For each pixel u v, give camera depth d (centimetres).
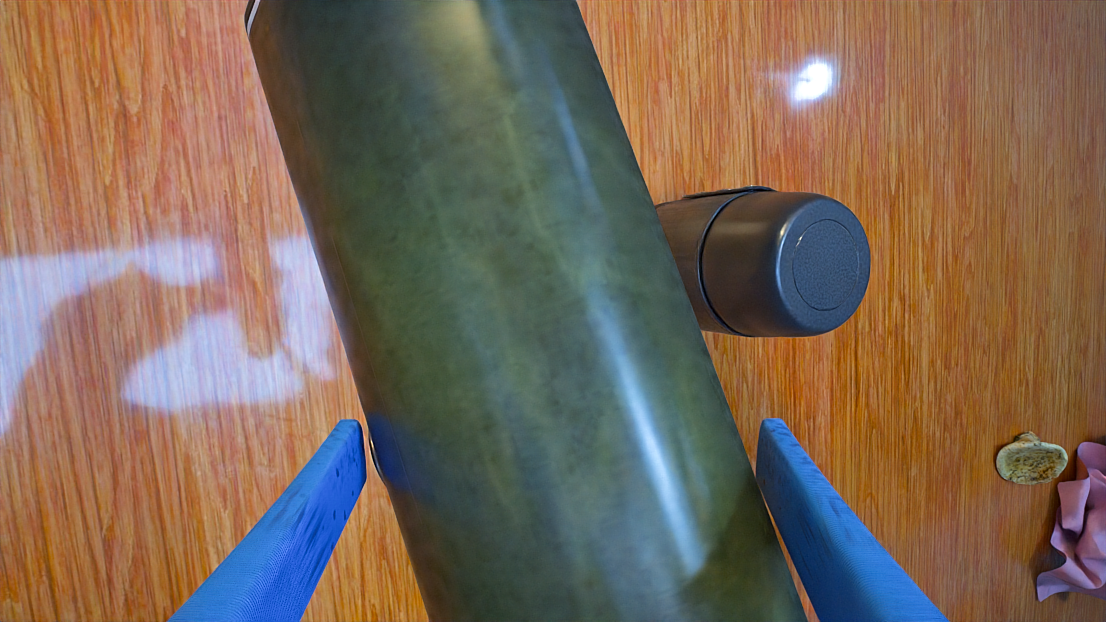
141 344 35.3
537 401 9.5
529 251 9.8
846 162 57.6
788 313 33.6
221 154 36.3
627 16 46.9
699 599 9.2
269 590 7.9
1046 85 70.4
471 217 9.9
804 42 54.4
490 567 9.6
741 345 54.0
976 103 65.2
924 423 65.4
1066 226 74.2
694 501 9.6
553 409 9.5
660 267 10.7
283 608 8.3
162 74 34.8
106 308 34.5
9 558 33.4
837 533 8.5
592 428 9.5
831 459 59.8
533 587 9.4
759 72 52.6
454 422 9.8
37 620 34.1
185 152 35.6
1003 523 73.3
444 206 9.9
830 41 55.7
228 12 35.9
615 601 9.2
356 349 11.0
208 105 35.9
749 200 36.3
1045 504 77.1
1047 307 73.7
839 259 34.7
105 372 34.7
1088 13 73.2
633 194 10.8
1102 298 79.2
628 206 10.6
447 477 9.9
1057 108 71.7
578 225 10.0
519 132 10.0
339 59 10.5
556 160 10.1
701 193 41.5
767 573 10.0
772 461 10.8
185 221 35.8
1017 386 72.3
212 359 37.0
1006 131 67.7
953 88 63.4
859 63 57.4
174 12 34.8
